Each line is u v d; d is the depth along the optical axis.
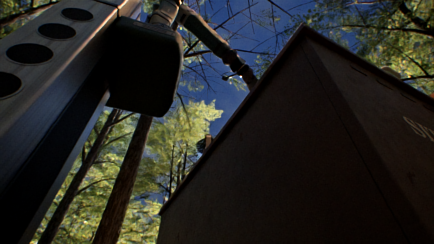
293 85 0.567
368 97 0.485
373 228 0.296
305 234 0.387
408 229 0.264
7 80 0.345
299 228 0.403
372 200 0.308
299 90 0.538
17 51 0.392
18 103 0.324
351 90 0.461
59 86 0.399
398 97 0.619
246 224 0.549
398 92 0.663
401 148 0.376
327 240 0.348
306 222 0.393
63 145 0.471
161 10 0.881
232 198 0.653
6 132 0.295
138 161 4.157
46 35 0.444
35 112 0.346
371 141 0.339
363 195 0.321
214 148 0.919
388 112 0.480
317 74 0.499
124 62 0.671
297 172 0.454
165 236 1.122
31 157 0.361
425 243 0.247
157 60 0.667
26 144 0.342
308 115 0.481
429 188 0.323
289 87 0.580
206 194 0.833
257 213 0.525
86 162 10.550
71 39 0.459
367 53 13.664
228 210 0.650
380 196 0.301
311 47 0.551
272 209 0.484
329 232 0.349
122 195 3.578
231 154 0.756
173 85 0.728
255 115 0.696
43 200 0.437
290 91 0.570
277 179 0.502
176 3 1.024
